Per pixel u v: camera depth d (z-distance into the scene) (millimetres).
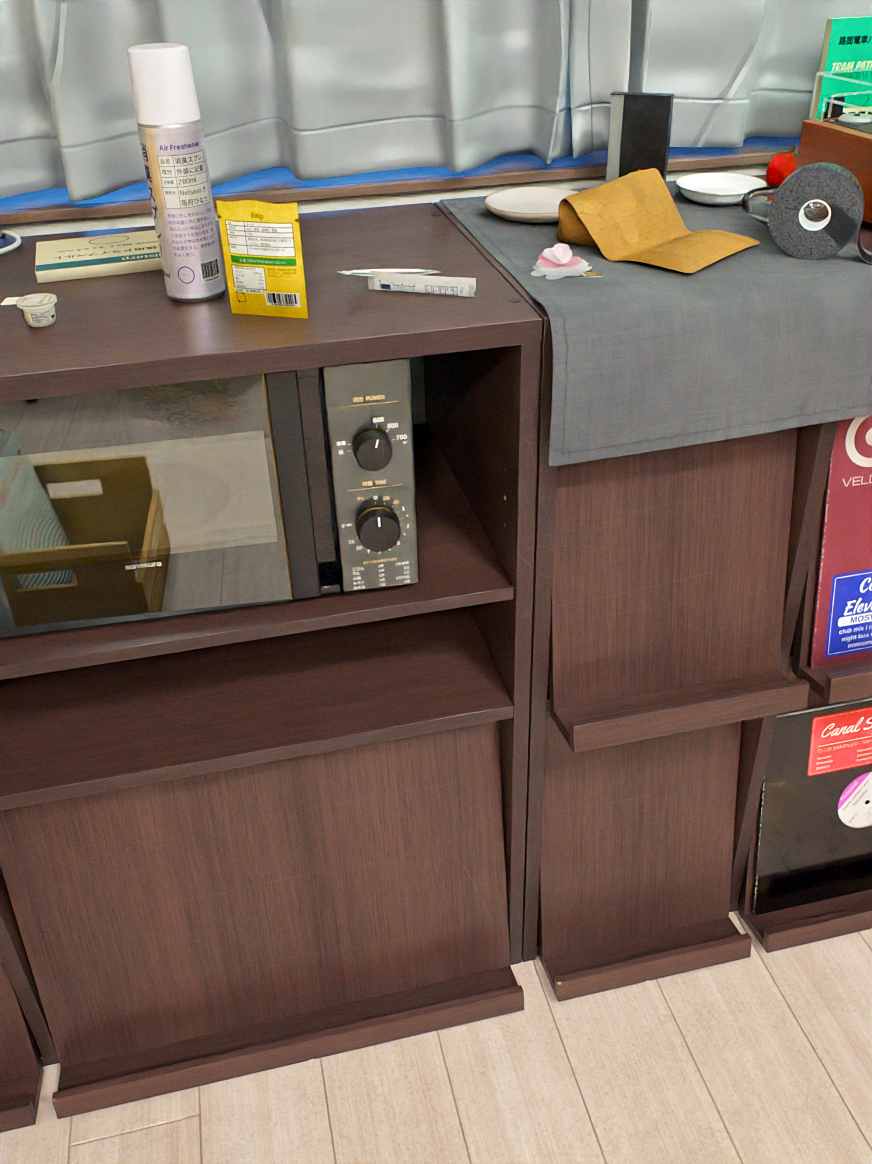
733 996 1314
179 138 845
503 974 1320
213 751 1056
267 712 1105
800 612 1134
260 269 863
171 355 815
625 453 934
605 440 922
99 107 1123
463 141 1200
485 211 1162
